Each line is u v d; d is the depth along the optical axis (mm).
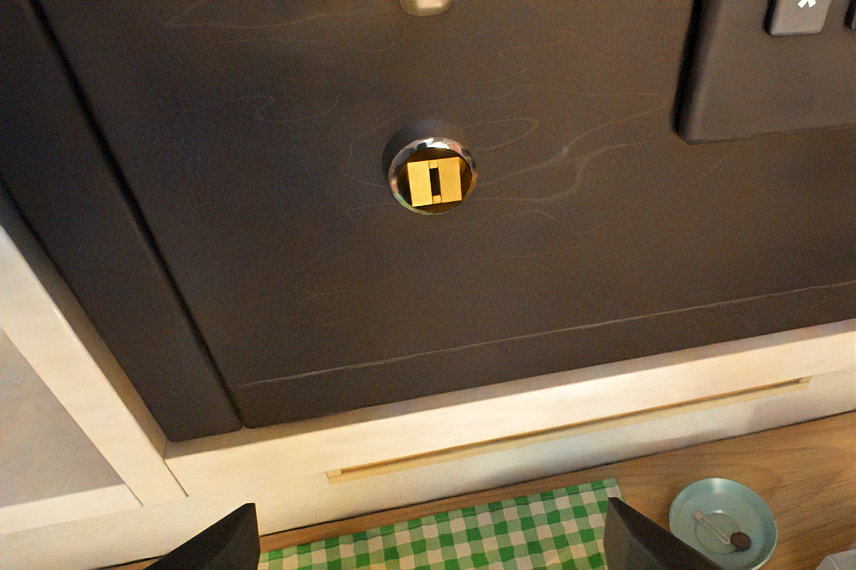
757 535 620
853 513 649
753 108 213
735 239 269
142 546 583
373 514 632
